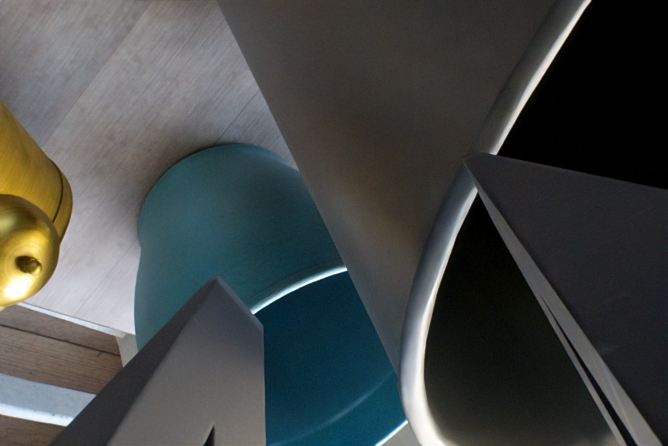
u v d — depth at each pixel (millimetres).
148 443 57
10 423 1476
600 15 307
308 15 121
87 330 1421
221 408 68
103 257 415
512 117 68
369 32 98
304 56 124
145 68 353
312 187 139
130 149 378
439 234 75
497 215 57
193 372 66
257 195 326
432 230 76
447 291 198
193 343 68
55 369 1444
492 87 70
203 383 67
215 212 321
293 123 139
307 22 122
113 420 56
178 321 70
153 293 315
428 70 82
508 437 150
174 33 349
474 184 70
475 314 196
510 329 198
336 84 108
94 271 418
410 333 85
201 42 359
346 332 435
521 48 68
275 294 264
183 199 353
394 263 90
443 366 154
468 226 243
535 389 177
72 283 415
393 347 101
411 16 88
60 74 333
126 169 384
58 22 317
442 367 153
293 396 421
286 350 443
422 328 85
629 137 278
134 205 402
